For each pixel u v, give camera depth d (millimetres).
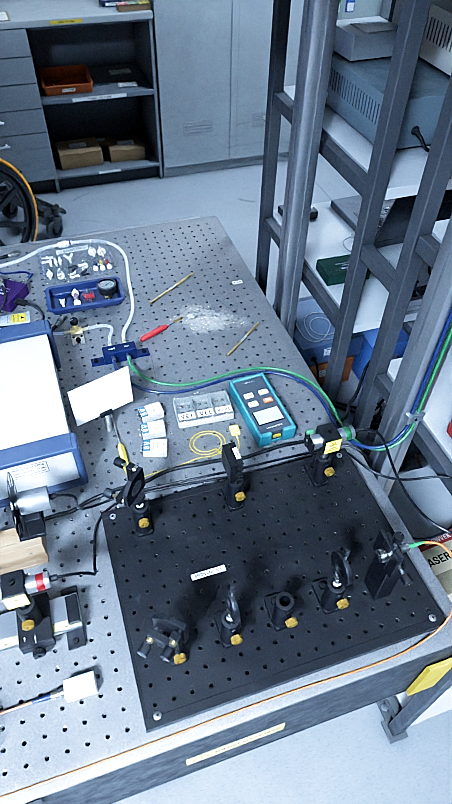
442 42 1105
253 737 821
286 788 1427
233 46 3146
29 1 2988
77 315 1261
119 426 1048
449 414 1081
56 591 835
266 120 1385
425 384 888
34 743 704
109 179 3512
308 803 1407
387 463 1049
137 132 3775
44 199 3379
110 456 1002
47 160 3254
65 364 1156
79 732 713
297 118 1071
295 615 801
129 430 1042
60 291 1302
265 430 1009
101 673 760
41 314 1254
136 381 1127
